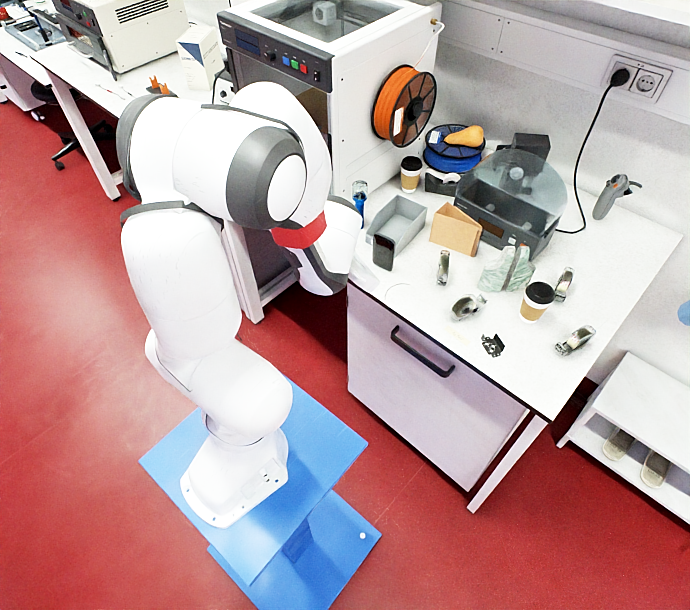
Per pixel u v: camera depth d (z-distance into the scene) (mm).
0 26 2787
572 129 1376
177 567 1619
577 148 1399
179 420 1966
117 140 484
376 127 1249
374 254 1245
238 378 620
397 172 1510
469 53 1466
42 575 1615
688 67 1042
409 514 1708
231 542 844
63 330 2282
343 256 820
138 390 2062
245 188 428
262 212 444
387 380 1583
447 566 1599
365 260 1293
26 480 1824
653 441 1482
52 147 3304
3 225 2787
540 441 1867
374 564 1609
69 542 1679
